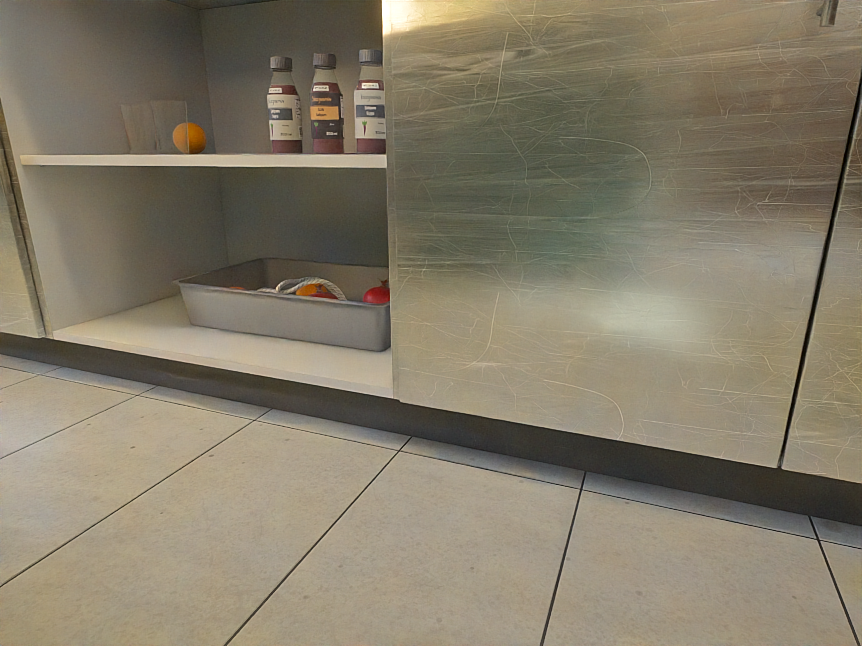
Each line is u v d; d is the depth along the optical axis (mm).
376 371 966
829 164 582
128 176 1317
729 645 567
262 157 879
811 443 665
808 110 575
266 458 917
